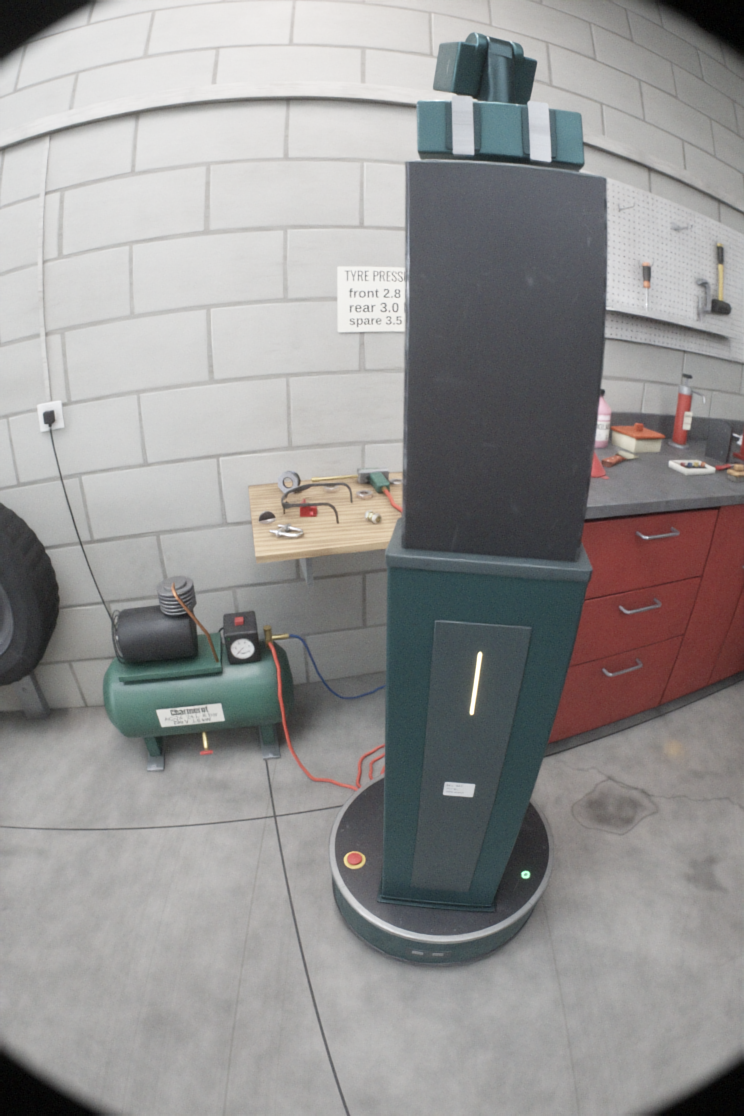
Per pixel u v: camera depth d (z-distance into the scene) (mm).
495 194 416
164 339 1335
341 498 1483
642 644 1484
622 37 1077
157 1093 578
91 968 863
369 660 2012
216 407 1466
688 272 1600
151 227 1173
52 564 1516
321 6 912
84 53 788
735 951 836
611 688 1533
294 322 1417
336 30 977
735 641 1678
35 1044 585
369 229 1342
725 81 1189
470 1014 853
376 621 1940
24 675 1392
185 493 1553
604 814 1383
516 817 762
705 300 1672
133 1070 621
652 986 827
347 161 1225
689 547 1364
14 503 1392
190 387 1420
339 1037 803
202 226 1215
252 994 894
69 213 1069
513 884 971
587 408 497
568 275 441
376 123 1179
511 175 403
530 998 874
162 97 953
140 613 1409
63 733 1637
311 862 1280
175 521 1581
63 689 1720
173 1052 701
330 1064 732
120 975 869
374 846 1083
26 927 911
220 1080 654
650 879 1139
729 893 1018
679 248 1546
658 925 994
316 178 1230
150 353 1341
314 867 1265
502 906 922
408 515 584
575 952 976
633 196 1418
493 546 583
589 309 452
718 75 1172
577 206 405
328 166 1220
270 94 1038
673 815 1332
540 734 674
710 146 1366
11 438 1308
